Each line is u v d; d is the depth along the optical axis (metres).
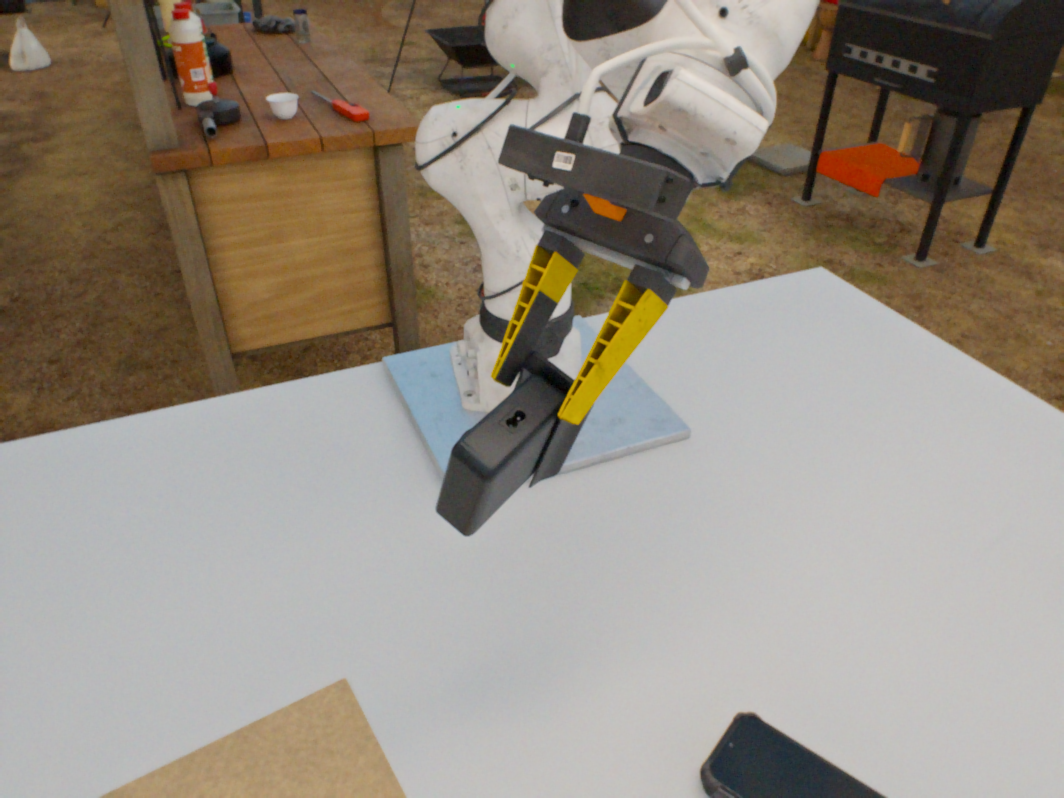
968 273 3.117
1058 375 2.524
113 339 2.683
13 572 0.839
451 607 0.803
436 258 3.210
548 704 0.714
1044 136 4.568
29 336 2.697
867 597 0.816
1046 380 2.501
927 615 0.798
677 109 0.449
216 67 2.223
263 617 0.792
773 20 0.488
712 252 3.267
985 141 4.488
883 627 0.785
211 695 0.720
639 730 0.693
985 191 3.168
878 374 1.157
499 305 0.969
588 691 0.725
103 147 4.341
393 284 2.119
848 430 1.047
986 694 0.724
